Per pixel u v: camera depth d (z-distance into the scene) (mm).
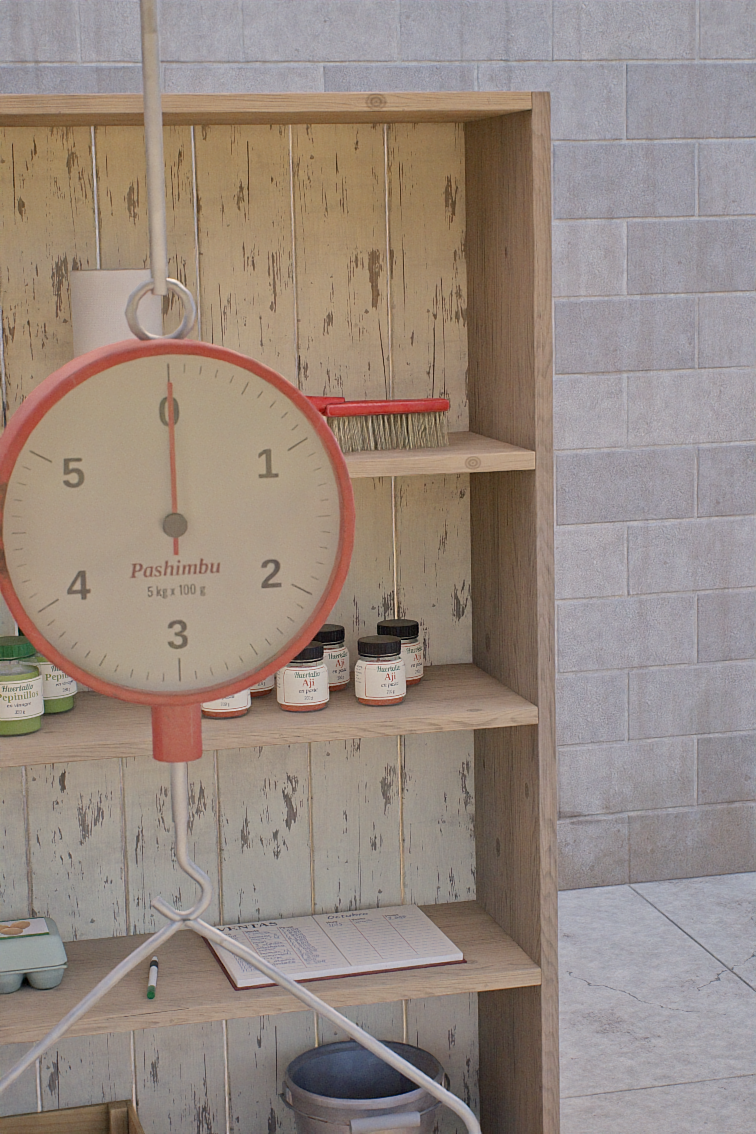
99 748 2491
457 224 2798
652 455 5598
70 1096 2850
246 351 2755
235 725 2556
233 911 2867
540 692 2616
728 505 5673
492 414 2732
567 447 5539
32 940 2617
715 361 5603
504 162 2618
